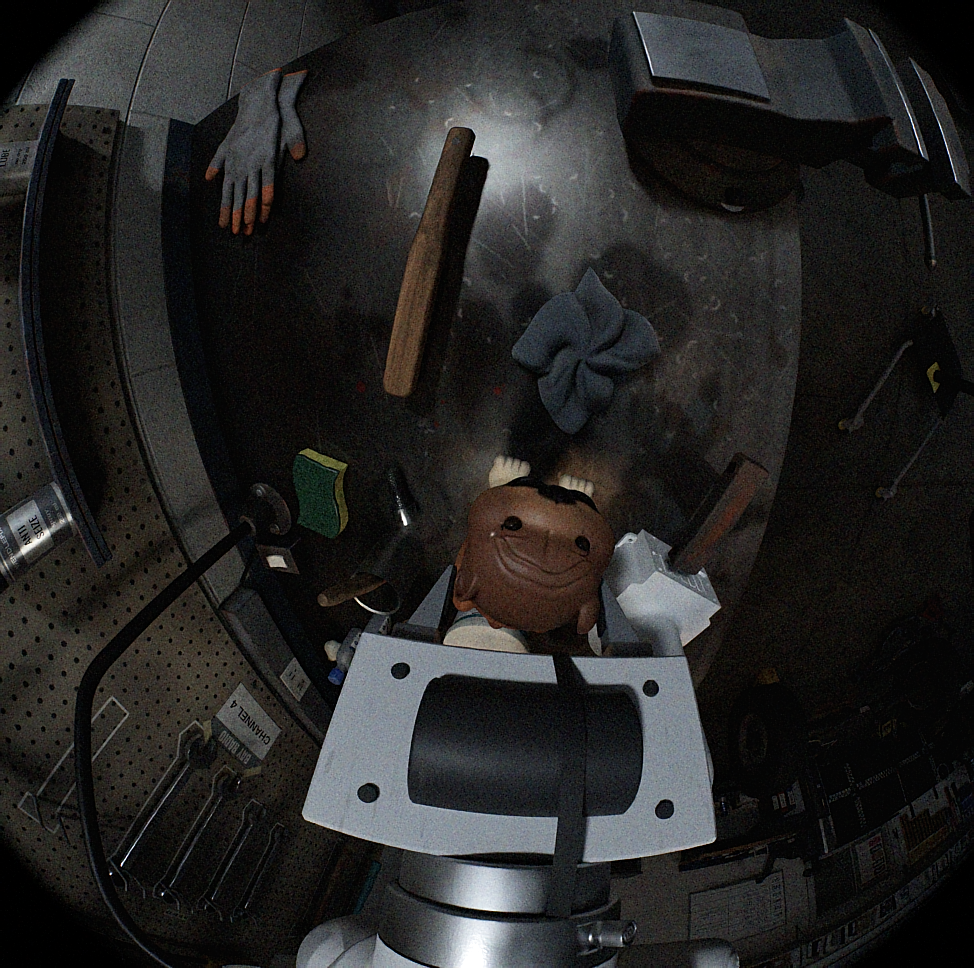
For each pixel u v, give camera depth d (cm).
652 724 9.6
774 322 26.5
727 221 23.6
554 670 11.5
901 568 116.7
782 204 21.1
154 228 27.2
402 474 41.0
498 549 15.2
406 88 22.4
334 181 27.9
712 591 34.4
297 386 38.7
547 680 11.2
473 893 5.0
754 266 24.8
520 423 36.0
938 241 49.9
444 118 23.8
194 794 26.7
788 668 159.2
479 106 22.9
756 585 138.8
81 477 22.4
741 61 9.1
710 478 26.5
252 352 37.9
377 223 29.6
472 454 38.4
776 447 31.4
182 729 29.8
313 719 55.2
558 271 29.2
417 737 7.9
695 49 9.7
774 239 23.0
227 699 39.5
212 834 25.6
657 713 9.9
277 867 33.7
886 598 126.1
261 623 47.2
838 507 114.9
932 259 12.0
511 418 35.9
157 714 26.8
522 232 28.2
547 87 20.9
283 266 32.7
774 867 126.3
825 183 65.1
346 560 49.0
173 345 33.9
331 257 31.7
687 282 27.1
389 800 7.5
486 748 7.8
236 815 32.0
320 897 39.0
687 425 32.7
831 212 69.7
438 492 41.1
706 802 6.9
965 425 76.3
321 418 39.9
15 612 11.7
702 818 6.5
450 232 29.1
